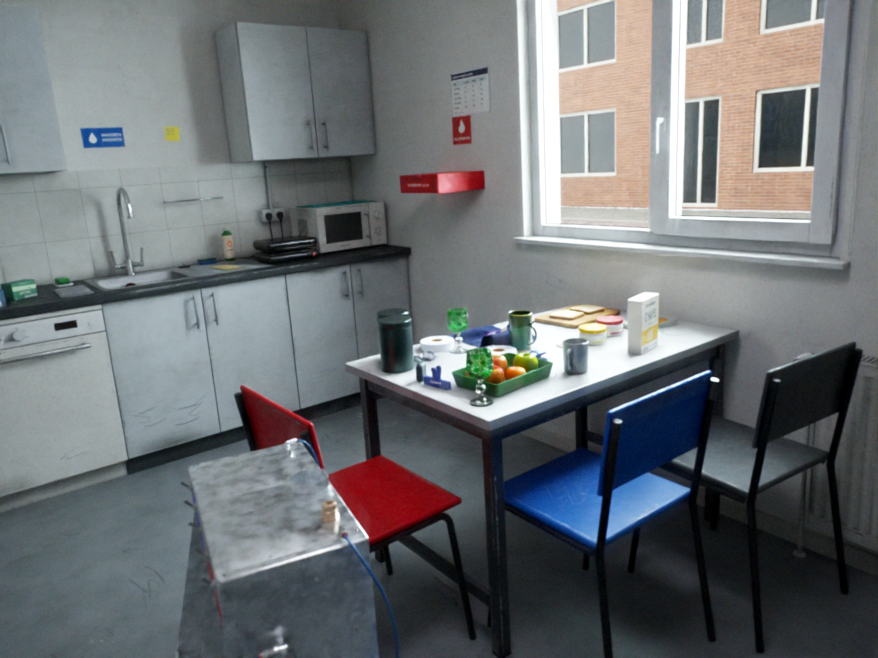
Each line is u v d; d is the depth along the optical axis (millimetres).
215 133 3844
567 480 2006
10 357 2873
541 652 1966
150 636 2143
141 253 3599
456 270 3703
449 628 2089
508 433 1840
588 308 2752
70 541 2737
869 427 2063
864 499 2114
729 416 2541
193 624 1453
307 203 4237
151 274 3598
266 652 1015
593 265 2928
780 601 2122
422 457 3294
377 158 4123
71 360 3015
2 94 2946
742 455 2097
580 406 2008
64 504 3053
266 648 1040
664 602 2148
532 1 3007
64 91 3374
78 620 2245
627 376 2060
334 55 3847
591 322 2626
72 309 2990
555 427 3305
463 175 3300
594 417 3087
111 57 3477
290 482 1263
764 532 2495
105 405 3128
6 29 2922
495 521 1848
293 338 3672
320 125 3857
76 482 3180
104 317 3086
